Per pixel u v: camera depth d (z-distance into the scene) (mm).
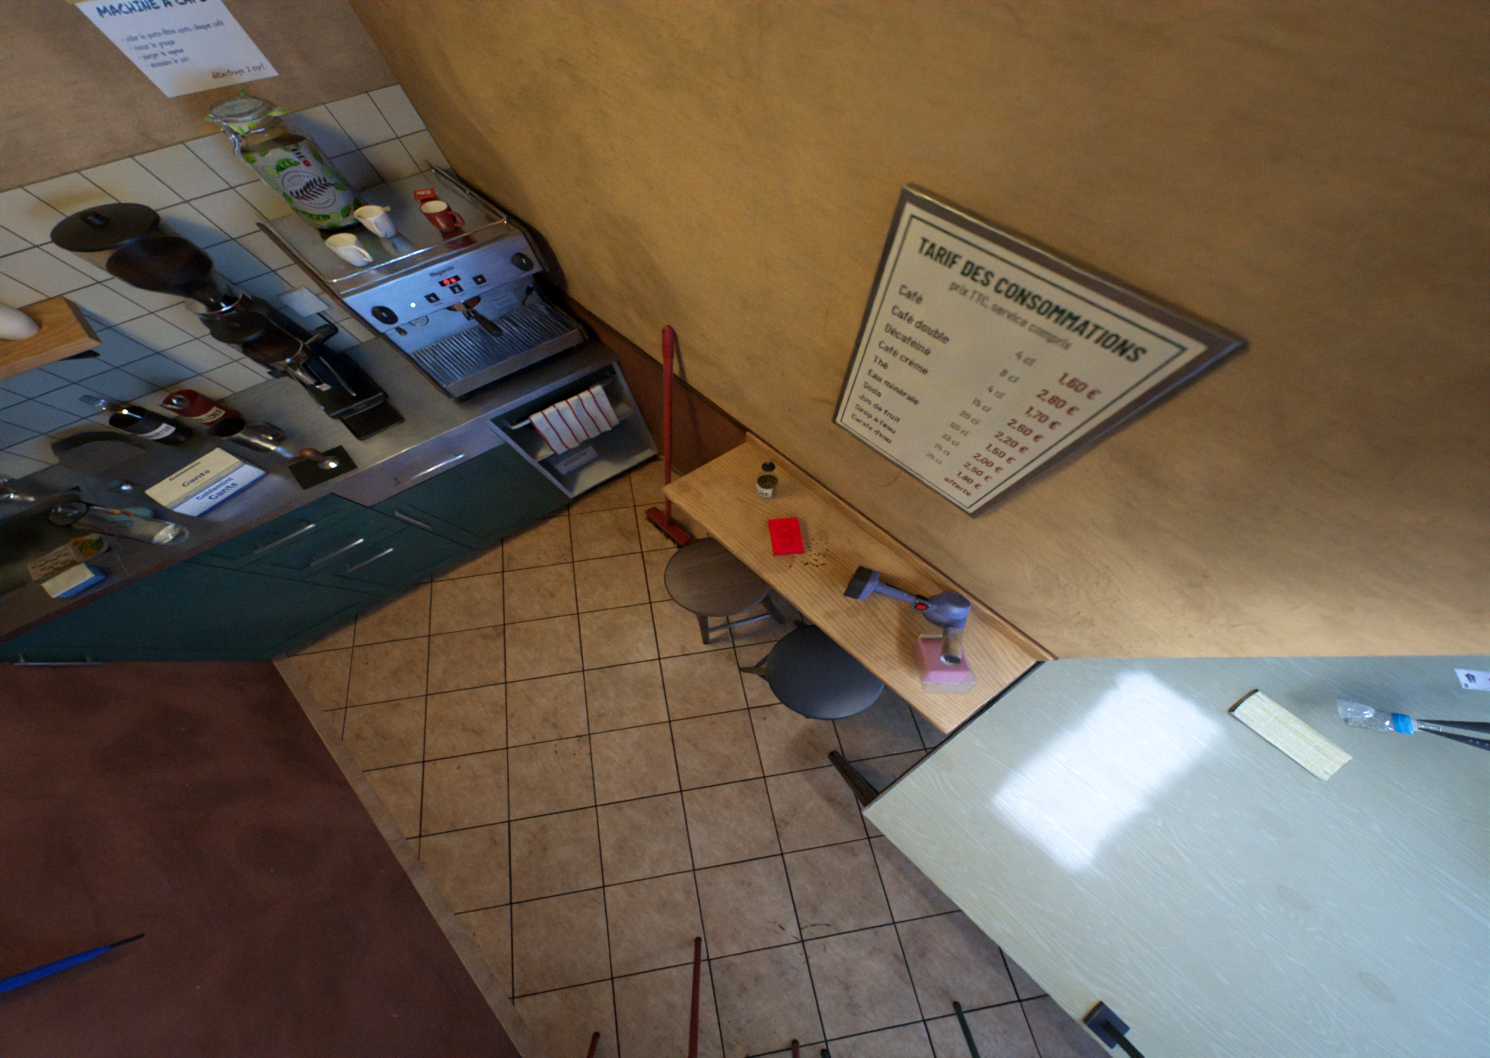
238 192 1086
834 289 599
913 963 1511
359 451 1338
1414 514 350
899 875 1611
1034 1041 1432
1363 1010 942
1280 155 267
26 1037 797
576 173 834
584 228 980
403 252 1080
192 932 1056
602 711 1844
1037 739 1159
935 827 1081
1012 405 522
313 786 1563
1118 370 411
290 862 1324
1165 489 481
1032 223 383
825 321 659
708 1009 1466
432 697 1870
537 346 1376
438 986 1353
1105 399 440
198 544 1214
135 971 947
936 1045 1428
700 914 1570
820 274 597
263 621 1641
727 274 741
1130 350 391
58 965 852
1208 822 1082
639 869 1623
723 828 1673
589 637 1970
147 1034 895
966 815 1091
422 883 1572
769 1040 1435
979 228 403
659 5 471
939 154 393
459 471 1561
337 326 1437
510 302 1411
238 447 1346
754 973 1502
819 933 1545
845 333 649
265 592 1529
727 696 1866
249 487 1288
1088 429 477
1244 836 1070
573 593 2054
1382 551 384
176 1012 944
